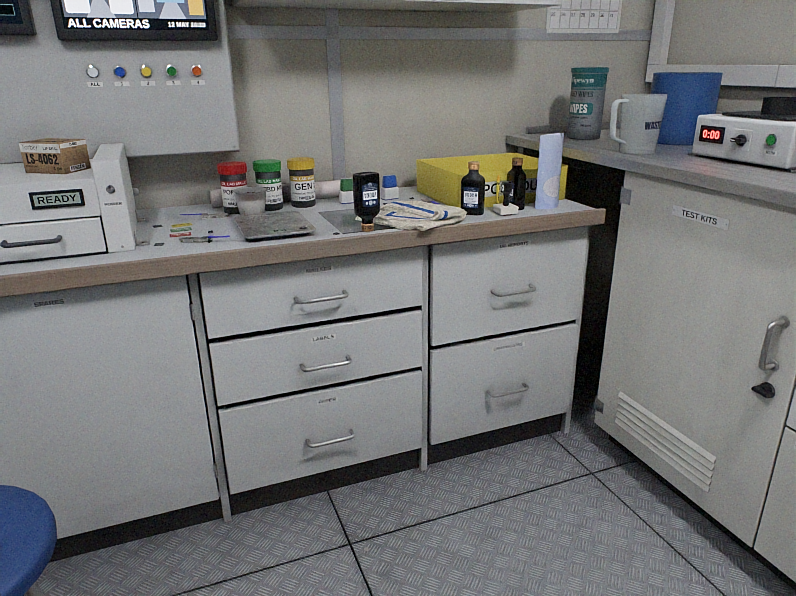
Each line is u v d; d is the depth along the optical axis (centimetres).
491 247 161.6
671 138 180.7
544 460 186.0
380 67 185.9
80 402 135.1
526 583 142.4
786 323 124.2
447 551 151.9
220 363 144.3
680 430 156.4
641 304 163.1
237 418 150.8
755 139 142.1
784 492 130.7
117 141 154.6
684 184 143.8
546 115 212.9
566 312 179.0
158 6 144.4
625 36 213.6
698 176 136.7
